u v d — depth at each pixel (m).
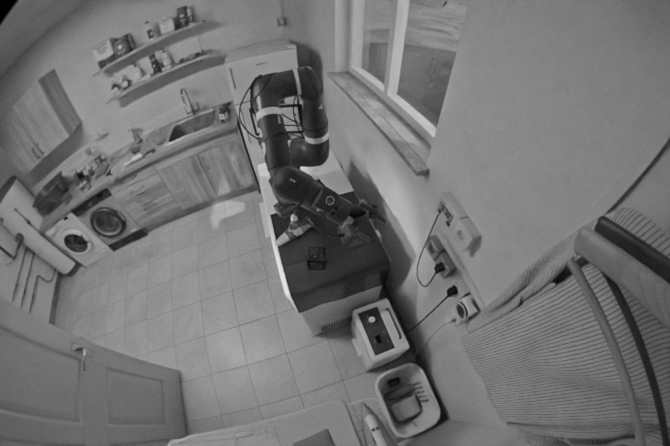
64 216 1.378
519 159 0.510
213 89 1.800
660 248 0.169
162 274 2.033
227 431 0.789
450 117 0.686
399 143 0.994
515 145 0.504
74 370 0.629
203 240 2.234
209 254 2.159
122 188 1.632
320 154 1.042
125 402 0.920
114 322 1.745
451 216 0.816
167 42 1.171
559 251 0.370
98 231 1.756
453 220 0.815
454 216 0.801
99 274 1.981
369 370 1.743
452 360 1.217
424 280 1.290
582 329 0.334
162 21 0.979
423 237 1.158
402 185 1.185
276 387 1.650
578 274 0.192
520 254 0.616
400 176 1.171
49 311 1.554
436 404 1.417
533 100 0.393
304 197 0.640
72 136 1.215
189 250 2.174
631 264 0.129
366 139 1.401
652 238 0.179
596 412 0.305
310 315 1.426
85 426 0.559
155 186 1.836
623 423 0.236
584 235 0.174
